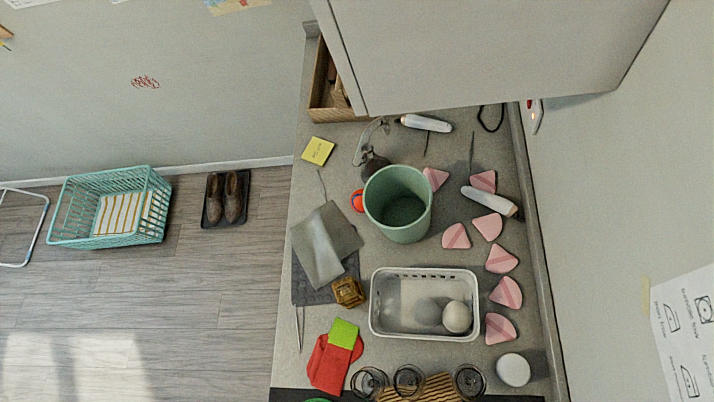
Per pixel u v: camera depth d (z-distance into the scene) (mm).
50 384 2025
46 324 2173
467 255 942
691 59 327
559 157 705
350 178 1094
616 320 511
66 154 2209
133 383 1934
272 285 1985
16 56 1479
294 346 943
